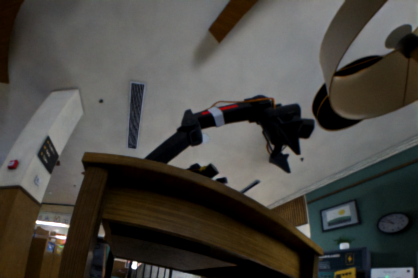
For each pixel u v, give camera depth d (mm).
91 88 971
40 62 562
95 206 225
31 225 1325
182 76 678
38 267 2788
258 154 1266
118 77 814
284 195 1692
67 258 226
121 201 272
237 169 1770
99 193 225
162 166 211
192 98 907
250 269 509
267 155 1190
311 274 233
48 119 972
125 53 536
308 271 244
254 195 2174
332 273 835
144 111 1274
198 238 273
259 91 505
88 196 225
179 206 272
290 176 1252
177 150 346
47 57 524
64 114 1047
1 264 1022
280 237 259
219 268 752
